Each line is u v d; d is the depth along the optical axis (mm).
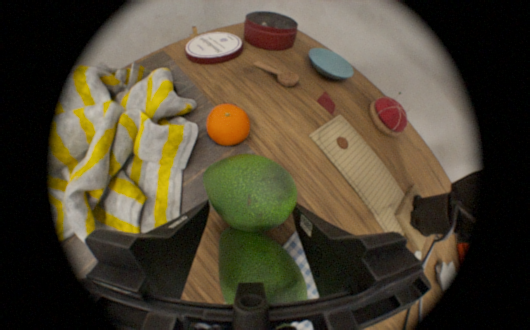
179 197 148
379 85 285
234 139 158
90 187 89
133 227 120
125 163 149
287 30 230
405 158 224
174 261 65
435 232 133
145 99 156
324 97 236
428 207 144
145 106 157
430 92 199
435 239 145
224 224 151
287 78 235
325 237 74
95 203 104
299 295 76
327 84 253
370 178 194
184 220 80
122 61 483
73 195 77
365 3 183
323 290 71
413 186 191
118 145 121
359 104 249
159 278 52
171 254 63
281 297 71
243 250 96
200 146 175
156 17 437
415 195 180
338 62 268
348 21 235
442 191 218
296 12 302
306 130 206
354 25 233
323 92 241
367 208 179
